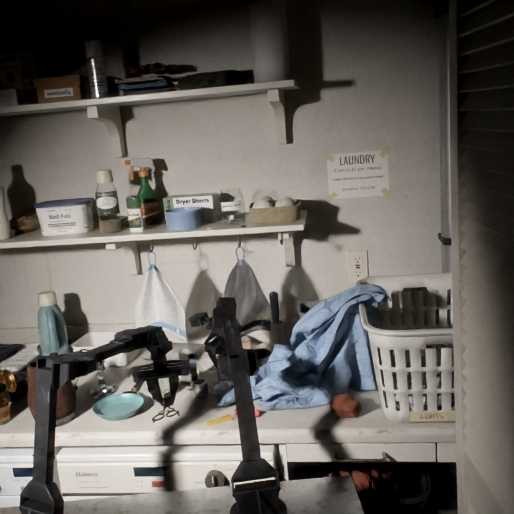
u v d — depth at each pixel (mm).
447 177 2037
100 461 1747
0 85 2091
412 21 2046
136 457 1728
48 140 2293
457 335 1298
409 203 2172
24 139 2304
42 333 2211
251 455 1404
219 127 2201
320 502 1534
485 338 1159
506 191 986
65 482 1772
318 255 2253
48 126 2282
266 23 1892
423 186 2153
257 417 1755
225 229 1970
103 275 2379
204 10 2123
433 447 1625
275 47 1907
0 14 2217
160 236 2002
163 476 1727
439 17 1970
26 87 2049
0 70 2075
